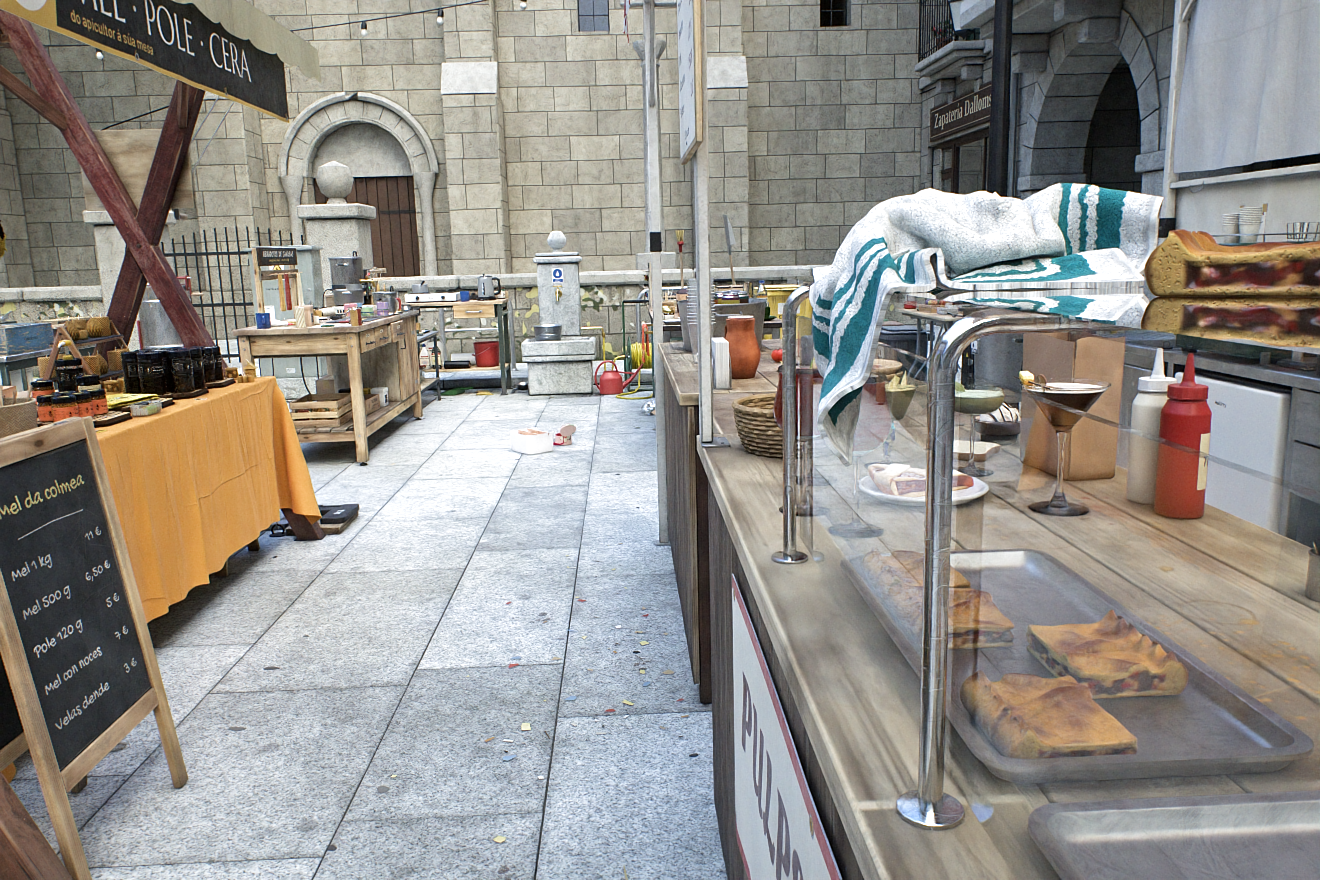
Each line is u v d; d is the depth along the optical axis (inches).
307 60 160.83
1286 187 135.16
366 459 241.08
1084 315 16.30
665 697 111.20
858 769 27.77
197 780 96.13
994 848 23.98
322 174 411.55
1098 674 31.15
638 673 117.76
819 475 40.89
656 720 105.83
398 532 181.51
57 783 76.48
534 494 207.76
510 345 398.95
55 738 77.49
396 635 131.82
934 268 26.33
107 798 93.32
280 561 166.01
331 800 91.89
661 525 168.62
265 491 163.30
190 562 134.06
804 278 40.83
